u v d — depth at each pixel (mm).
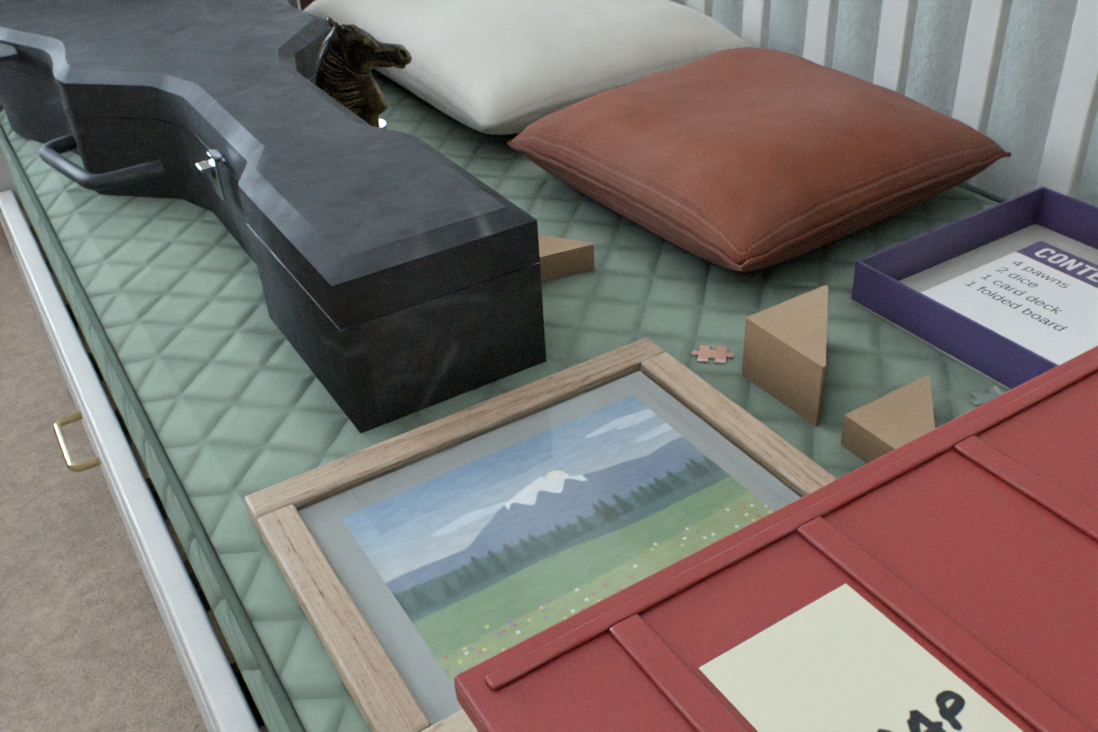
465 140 1340
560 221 1136
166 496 894
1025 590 467
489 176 1243
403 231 807
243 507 772
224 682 825
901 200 1040
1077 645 441
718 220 945
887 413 781
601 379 856
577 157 1102
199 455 831
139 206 1220
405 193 865
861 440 775
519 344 886
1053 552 485
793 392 827
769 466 757
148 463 967
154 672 1343
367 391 823
